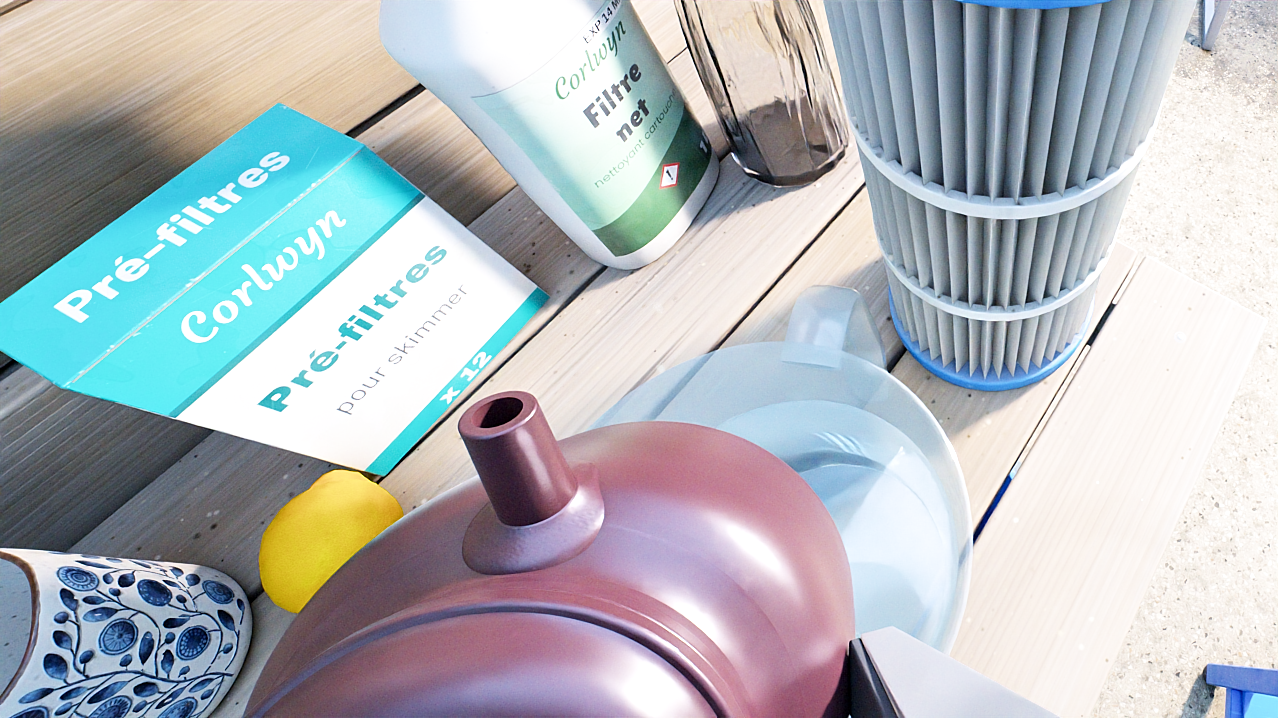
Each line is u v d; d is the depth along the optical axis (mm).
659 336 415
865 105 228
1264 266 1415
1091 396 415
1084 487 389
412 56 278
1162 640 1069
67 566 270
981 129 217
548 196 361
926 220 277
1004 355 396
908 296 357
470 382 392
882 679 104
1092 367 424
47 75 290
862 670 107
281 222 275
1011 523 377
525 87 304
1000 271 301
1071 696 339
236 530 349
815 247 451
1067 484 389
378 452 356
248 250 268
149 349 253
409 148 392
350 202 296
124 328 246
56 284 252
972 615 354
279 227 275
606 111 348
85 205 319
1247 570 1127
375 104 402
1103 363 426
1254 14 1788
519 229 443
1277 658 1068
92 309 249
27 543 328
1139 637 1069
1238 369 430
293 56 358
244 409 290
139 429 345
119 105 313
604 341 411
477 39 280
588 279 432
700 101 504
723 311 425
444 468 370
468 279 363
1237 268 1408
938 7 171
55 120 298
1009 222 257
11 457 309
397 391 351
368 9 377
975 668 342
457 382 383
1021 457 1191
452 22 275
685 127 416
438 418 385
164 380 261
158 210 270
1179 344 436
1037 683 341
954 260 287
